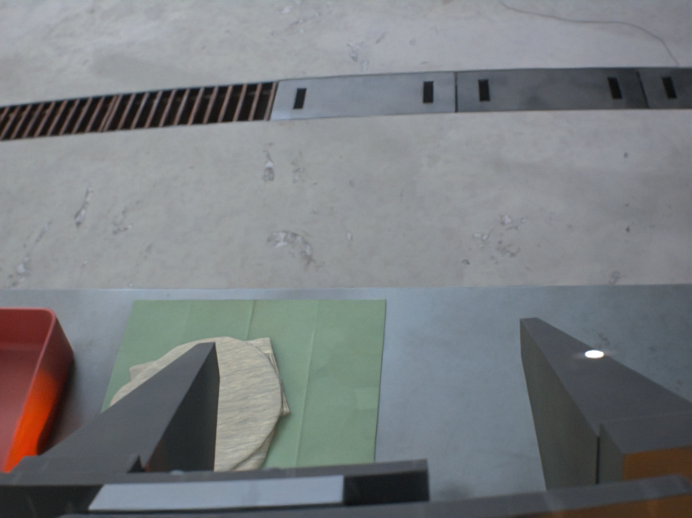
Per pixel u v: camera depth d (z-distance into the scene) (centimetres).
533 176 165.7
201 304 47.4
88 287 164.5
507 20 205.9
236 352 43.7
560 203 159.4
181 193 179.3
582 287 43.9
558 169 165.9
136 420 15.9
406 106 187.5
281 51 211.4
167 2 241.5
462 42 201.7
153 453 14.3
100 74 219.6
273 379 42.4
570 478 15.4
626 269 145.8
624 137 169.5
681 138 166.7
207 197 177.0
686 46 188.4
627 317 42.1
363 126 184.8
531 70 190.0
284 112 193.2
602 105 177.7
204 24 228.0
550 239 153.6
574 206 158.3
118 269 166.6
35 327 45.3
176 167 185.8
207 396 19.4
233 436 40.4
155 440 14.8
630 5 203.6
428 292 45.5
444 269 152.9
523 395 40.1
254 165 181.7
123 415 16.2
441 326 43.8
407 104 188.0
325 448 39.8
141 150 192.5
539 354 18.1
